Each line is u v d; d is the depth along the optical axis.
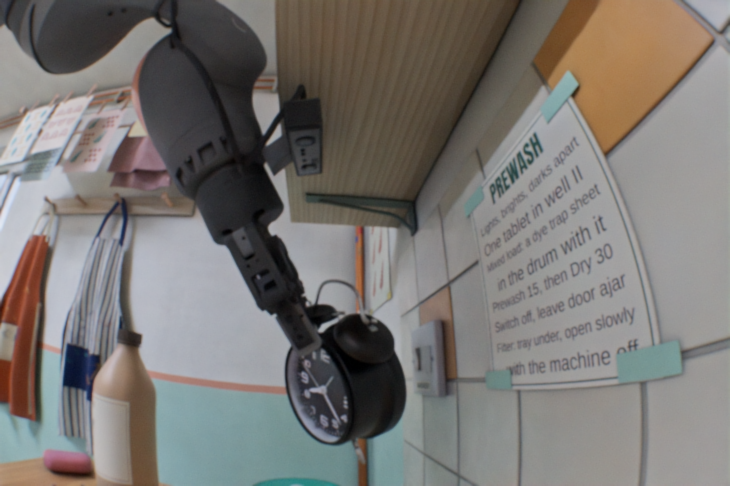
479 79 0.265
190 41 0.189
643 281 0.094
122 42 0.911
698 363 0.061
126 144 0.845
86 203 0.862
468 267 0.275
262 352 0.816
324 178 0.420
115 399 0.261
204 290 0.856
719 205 0.057
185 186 0.237
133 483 0.228
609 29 0.096
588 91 0.123
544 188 0.168
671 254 0.081
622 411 0.093
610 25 0.094
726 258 0.054
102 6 0.140
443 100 0.290
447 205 0.327
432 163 0.391
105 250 0.806
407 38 0.223
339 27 0.213
